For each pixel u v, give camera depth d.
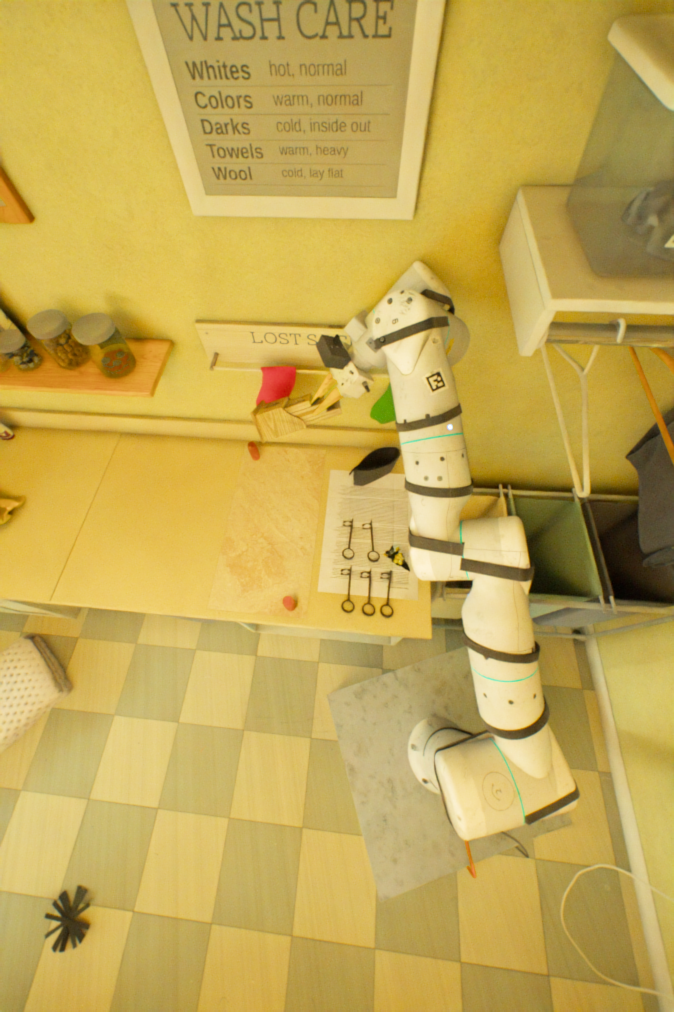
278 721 1.783
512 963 1.401
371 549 1.223
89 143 0.683
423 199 0.711
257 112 0.615
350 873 1.529
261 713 1.800
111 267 0.891
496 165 0.656
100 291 0.951
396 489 1.322
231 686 1.857
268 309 0.951
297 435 1.381
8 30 0.569
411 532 0.677
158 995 1.391
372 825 0.922
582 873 1.508
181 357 1.123
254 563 1.213
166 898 1.512
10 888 1.540
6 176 0.740
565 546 1.494
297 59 0.558
